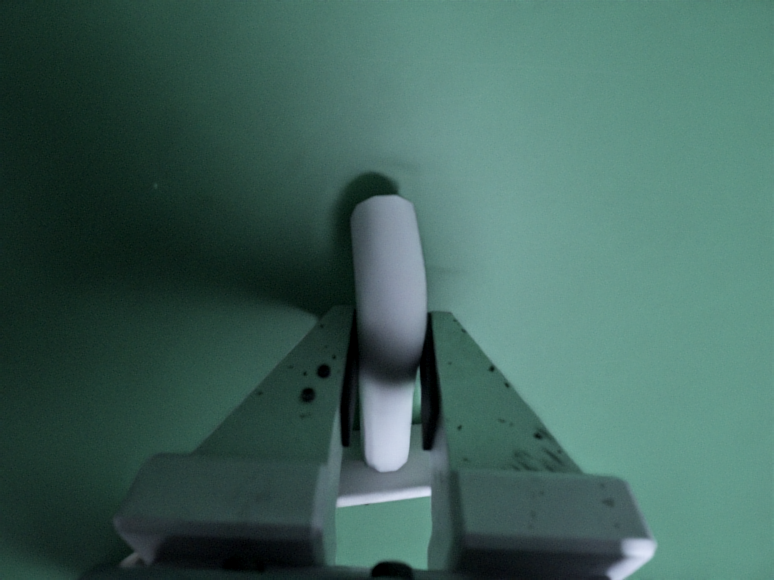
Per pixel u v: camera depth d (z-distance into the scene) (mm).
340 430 88
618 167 113
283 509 58
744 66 104
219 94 91
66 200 97
